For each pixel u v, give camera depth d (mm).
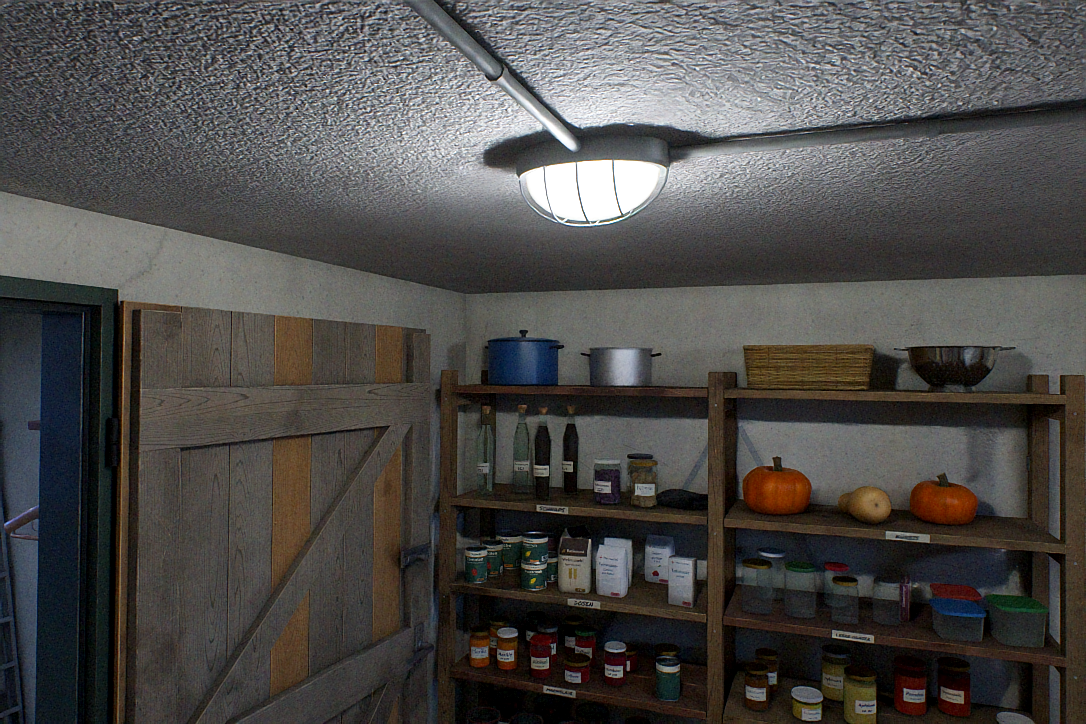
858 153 969
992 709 2149
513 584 2402
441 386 2432
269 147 963
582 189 922
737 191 1178
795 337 2397
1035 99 774
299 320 1806
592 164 910
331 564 1913
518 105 803
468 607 2790
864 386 2037
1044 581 2098
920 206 1274
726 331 2474
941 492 2021
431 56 679
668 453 2535
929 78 721
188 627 1518
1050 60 677
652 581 2438
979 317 2216
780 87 746
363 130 892
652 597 2276
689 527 2506
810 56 673
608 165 907
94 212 1373
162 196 1244
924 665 2110
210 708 1536
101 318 1377
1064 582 1826
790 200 1237
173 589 1454
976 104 789
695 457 2503
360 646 2020
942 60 679
